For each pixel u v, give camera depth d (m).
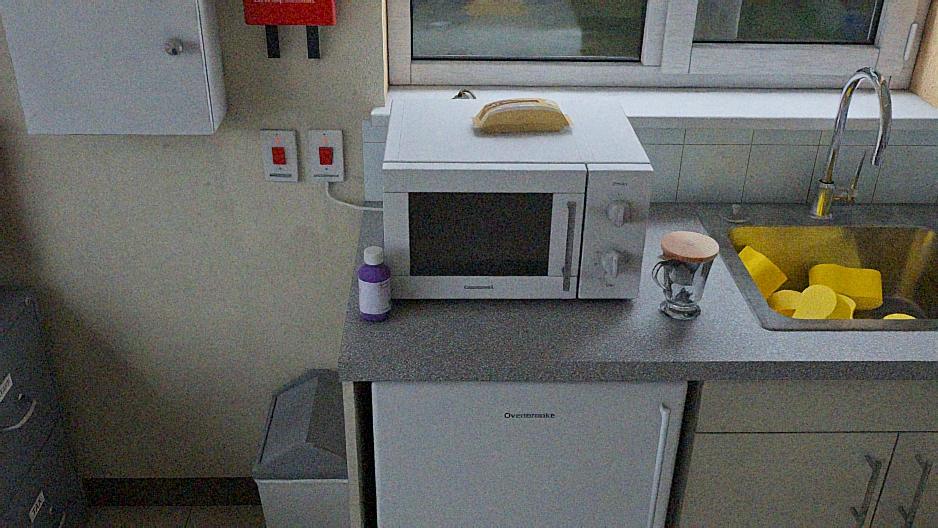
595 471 1.664
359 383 1.689
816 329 1.604
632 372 1.525
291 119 1.944
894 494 1.730
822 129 1.944
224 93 1.892
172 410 2.307
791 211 2.027
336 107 1.934
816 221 1.985
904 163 2.034
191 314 2.172
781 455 1.675
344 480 2.015
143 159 1.978
